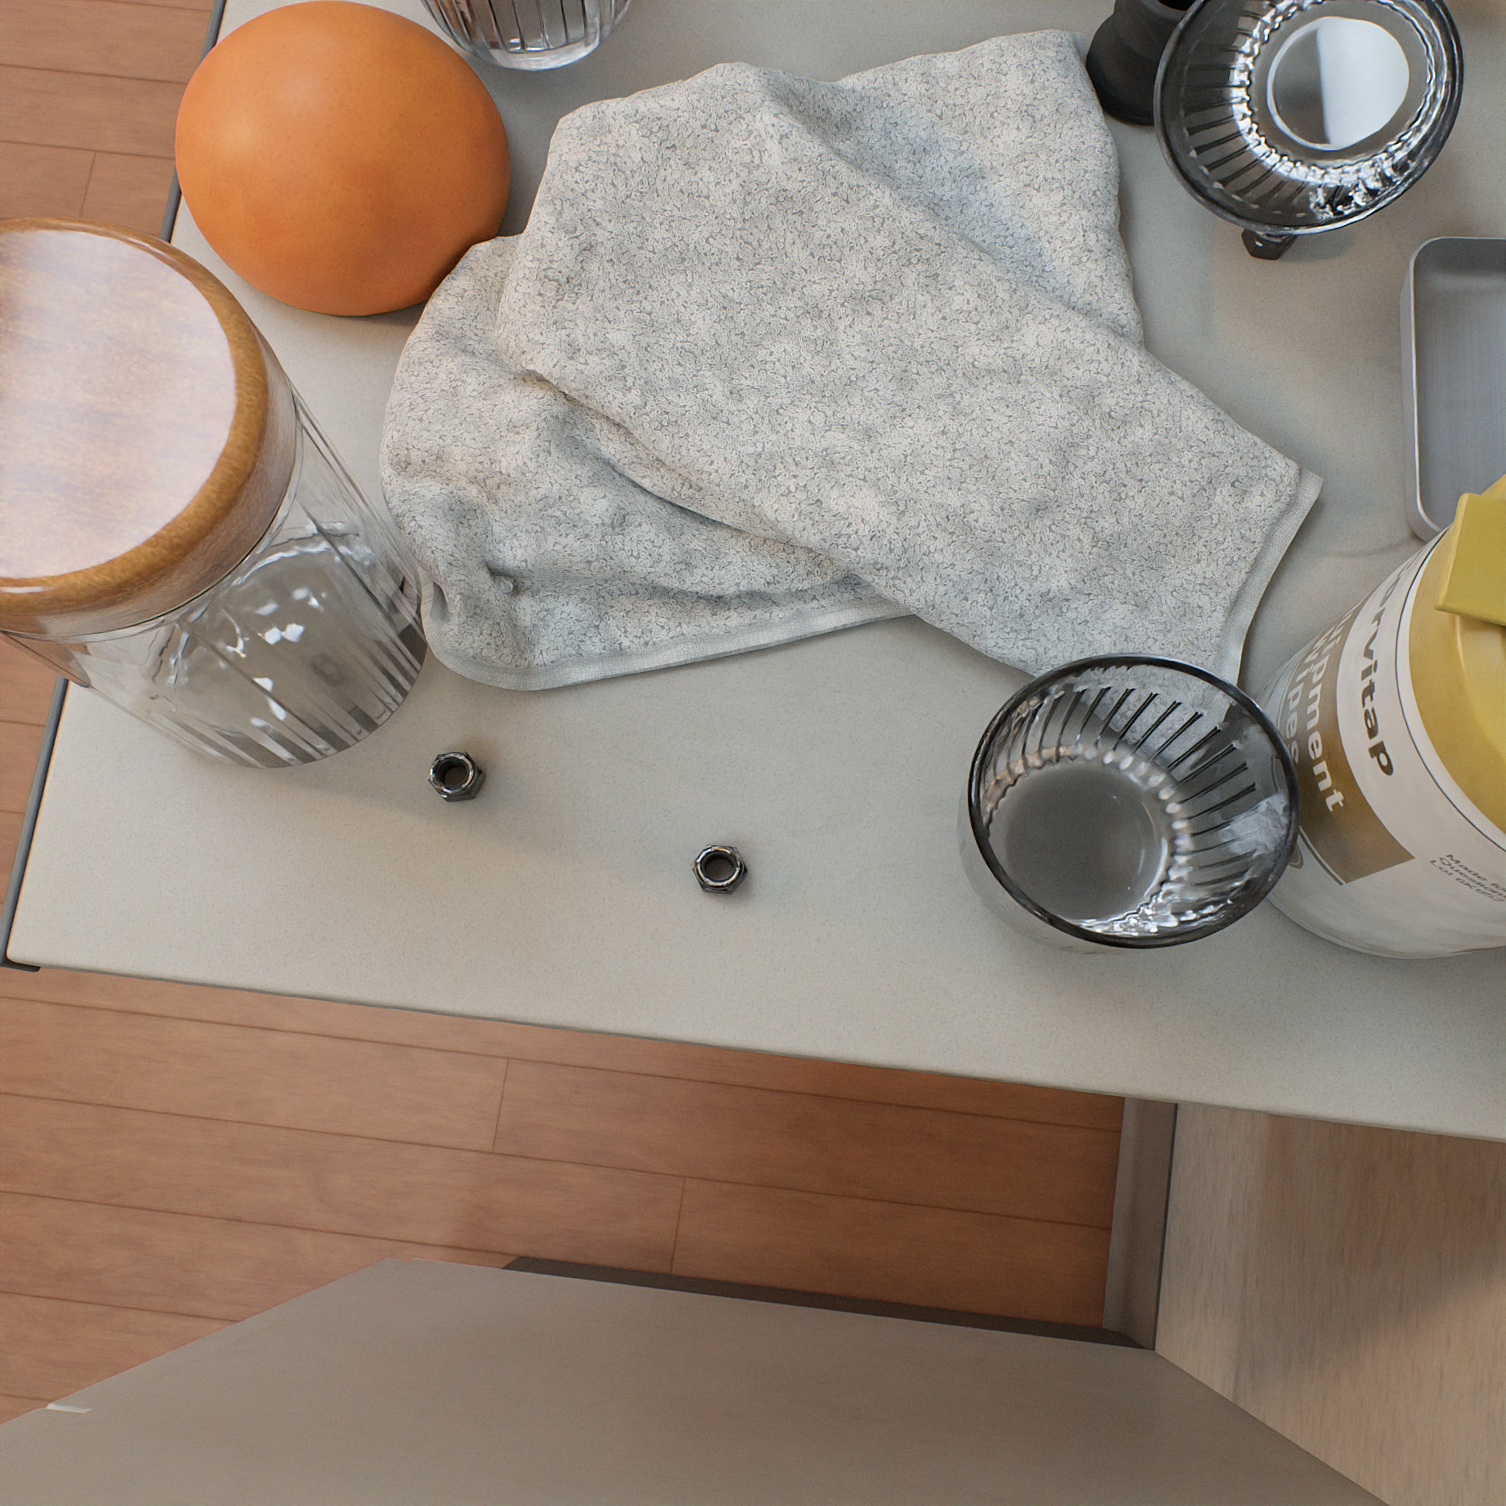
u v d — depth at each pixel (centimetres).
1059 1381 97.8
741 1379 85.4
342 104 50.1
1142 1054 51.1
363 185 50.8
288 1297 128.7
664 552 51.7
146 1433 59.3
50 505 34.9
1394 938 47.5
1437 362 55.0
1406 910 44.2
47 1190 130.4
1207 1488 72.1
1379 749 39.0
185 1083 132.0
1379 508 54.4
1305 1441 85.0
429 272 54.0
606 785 52.8
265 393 35.7
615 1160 130.5
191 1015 133.0
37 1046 132.6
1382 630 38.8
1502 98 57.2
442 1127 131.1
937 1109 131.1
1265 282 56.0
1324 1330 84.6
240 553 36.8
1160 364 53.0
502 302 51.6
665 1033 51.3
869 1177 130.1
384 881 52.3
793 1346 98.9
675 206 51.7
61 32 150.2
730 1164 130.4
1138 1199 127.3
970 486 50.5
